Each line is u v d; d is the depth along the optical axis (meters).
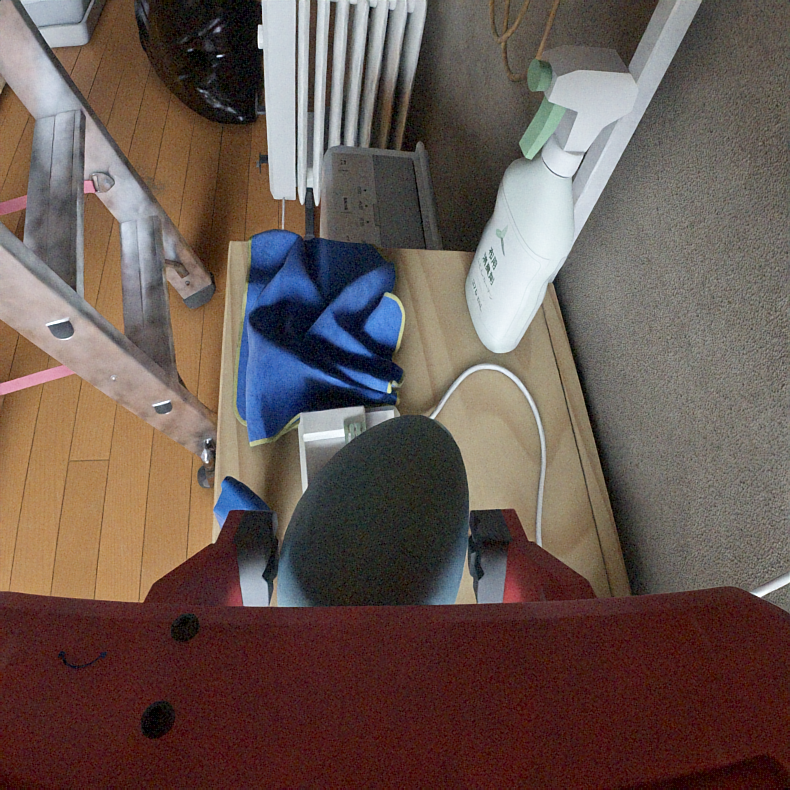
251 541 0.129
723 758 0.068
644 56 0.376
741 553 0.341
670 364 0.419
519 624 0.094
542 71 0.314
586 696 0.080
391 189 0.808
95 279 1.242
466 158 0.933
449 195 1.045
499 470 0.467
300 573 0.129
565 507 0.466
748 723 0.073
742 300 0.339
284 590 0.134
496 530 0.137
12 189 1.302
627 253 0.474
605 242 0.509
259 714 0.076
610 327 0.505
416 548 0.127
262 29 1.029
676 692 0.080
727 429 0.356
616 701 0.079
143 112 1.523
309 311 0.480
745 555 0.338
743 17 0.313
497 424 0.487
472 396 0.494
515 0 0.695
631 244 0.467
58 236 0.663
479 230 0.874
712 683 0.081
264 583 0.132
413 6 1.024
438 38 1.097
